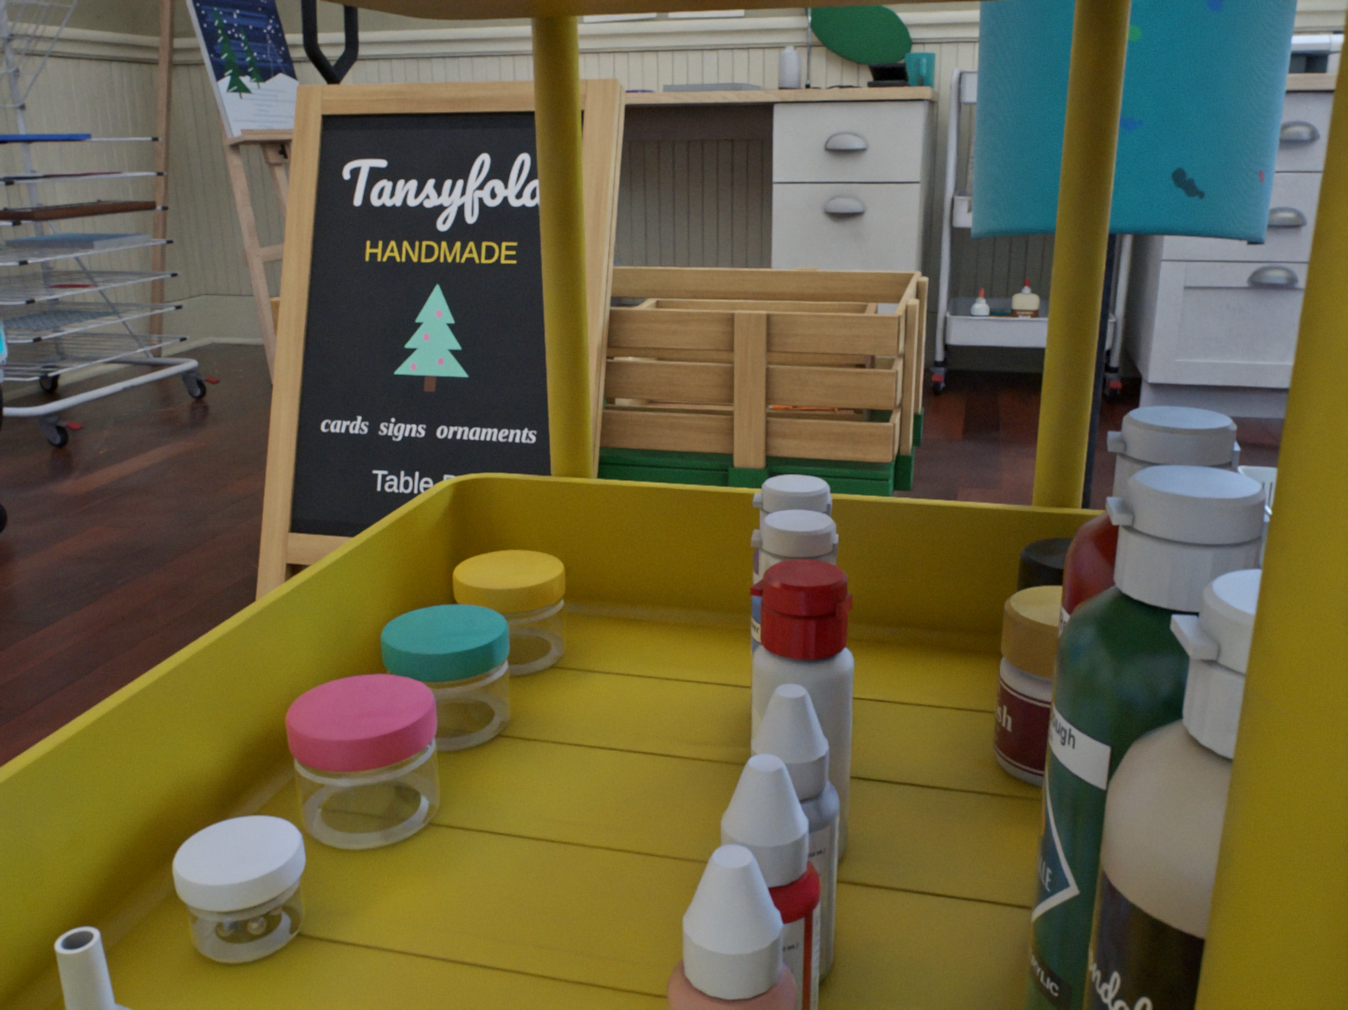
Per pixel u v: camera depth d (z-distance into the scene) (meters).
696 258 3.502
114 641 1.640
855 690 0.522
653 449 1.565
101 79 3.431
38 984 0.343
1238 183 1.425
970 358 3.379
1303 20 2.931
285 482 1.570
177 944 0.365
